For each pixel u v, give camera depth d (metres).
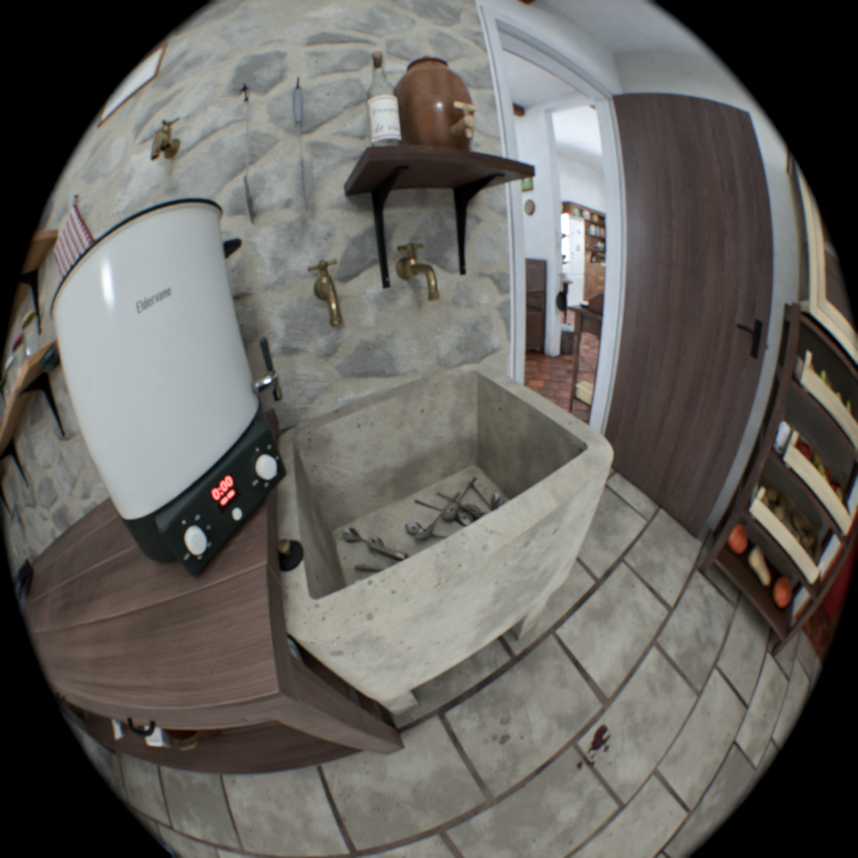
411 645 0.384
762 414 0.624
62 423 0.240
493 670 0.863
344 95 0.376
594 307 1.482
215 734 0.432
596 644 0.841
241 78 0.213
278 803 0.414
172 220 0.169
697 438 0.954
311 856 0.259
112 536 0.307
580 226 4.428
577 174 4.551
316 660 0.724
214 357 0.291
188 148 0.250
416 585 0.334
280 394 0.433
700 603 0.765
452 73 0.304
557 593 1.059
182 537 0.241
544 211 2.378
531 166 0.448
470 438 0.924
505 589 0.448
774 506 0.533
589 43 0.370
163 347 0.209
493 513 0.410
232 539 0.326
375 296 0.668
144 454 0.211
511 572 0.424
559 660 0.836
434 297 0.567
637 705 0.587
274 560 0.329
